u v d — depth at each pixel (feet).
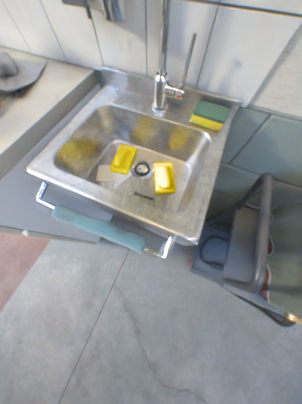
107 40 1.162
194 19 0.882
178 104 1.348
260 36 0.839
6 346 2.737
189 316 2.952
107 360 2.667
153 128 1.392
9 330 2.835
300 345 2.777
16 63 1.394
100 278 3.225
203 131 1.209
